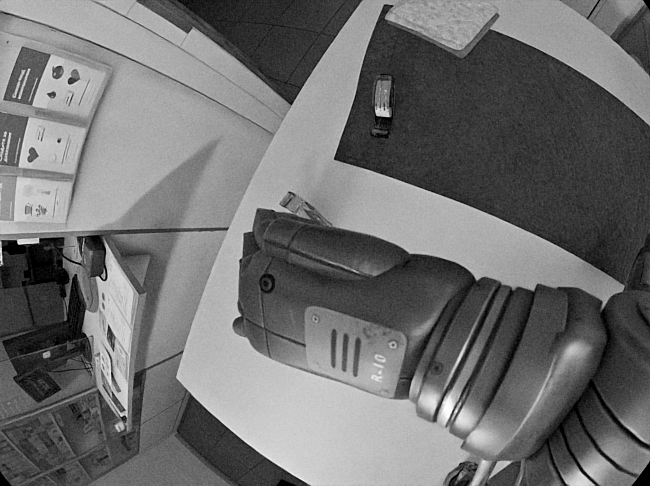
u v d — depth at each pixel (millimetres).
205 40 438
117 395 602
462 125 328
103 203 487
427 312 76
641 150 184
